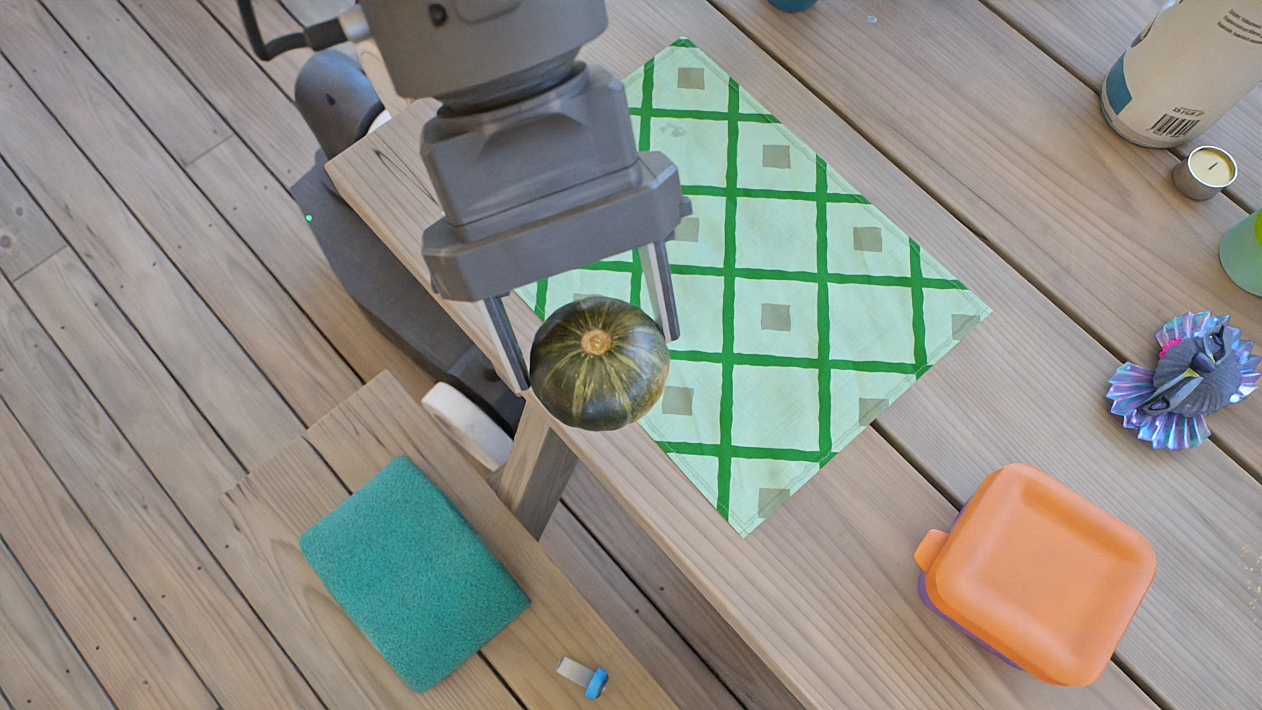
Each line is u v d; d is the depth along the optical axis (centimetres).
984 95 55.8
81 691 116.9
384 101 75.9
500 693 73.4
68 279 135.9
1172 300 51.3
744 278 51.7
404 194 53.6
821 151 54.5
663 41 57.1
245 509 78.3
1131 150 54.5
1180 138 52.9
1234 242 50.9
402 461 76.6
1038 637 40.3
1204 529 47.1
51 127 144.6
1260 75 47.5
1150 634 45.4
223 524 123.9
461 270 28.2
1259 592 46.1
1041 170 54.1
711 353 50.2
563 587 76.1
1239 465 49.0
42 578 121.6
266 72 149.0
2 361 131.6
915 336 50.5
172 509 124.6
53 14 151.9
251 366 131.4
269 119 145.0
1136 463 48.3
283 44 24.9
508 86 23.9
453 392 109.2
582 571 121.8
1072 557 41.7
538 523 89.4
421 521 72.9
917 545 46.9
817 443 48.5
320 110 105.5
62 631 119.6
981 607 40.7
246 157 142.7
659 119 55.2
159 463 126.7
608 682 73.7
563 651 74.5
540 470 71.8
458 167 25.9
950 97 55.8
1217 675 44.8
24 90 146.9
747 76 56.3
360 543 72.3
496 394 107.2
